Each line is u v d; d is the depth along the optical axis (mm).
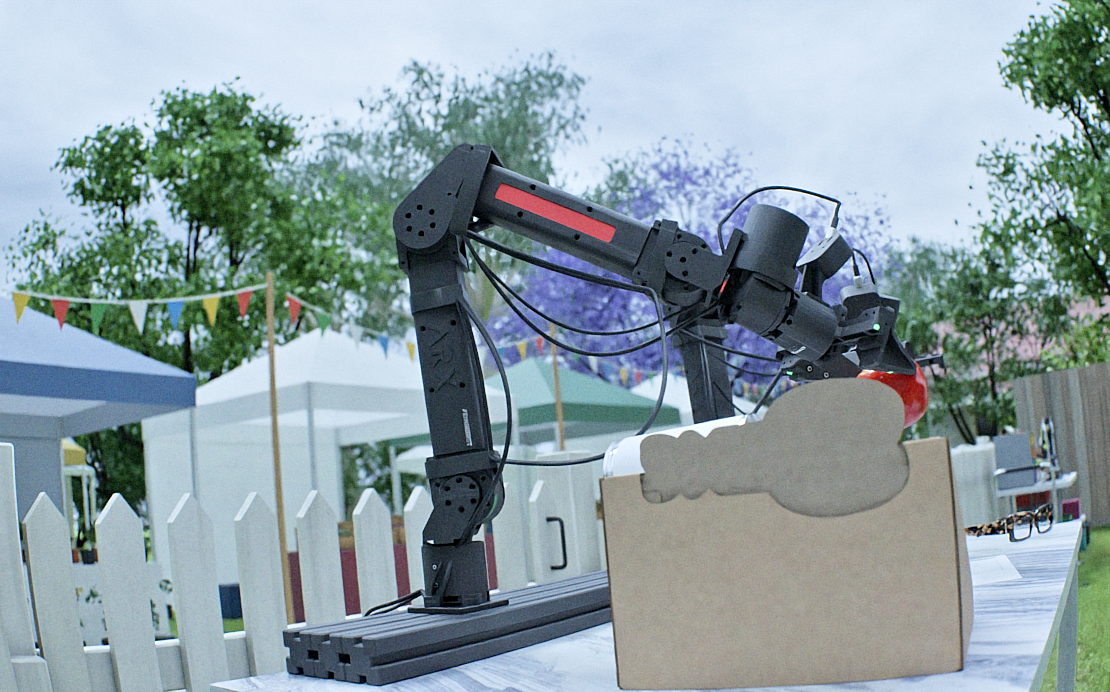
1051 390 8281
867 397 550
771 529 566
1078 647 3551
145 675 1044
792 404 572
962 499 5234
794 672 547
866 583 533
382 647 678
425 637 719
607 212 865
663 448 609
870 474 544
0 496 916
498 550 1709
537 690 624
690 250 840
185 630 1116
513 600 888
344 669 691
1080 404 8079
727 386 1354
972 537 1332
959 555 513
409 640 703
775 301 840
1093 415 7982
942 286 11990
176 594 1127
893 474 535
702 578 583
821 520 552
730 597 573
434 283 870
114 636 1019
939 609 510
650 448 614
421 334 863
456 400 850
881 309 824
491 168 883
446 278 869
